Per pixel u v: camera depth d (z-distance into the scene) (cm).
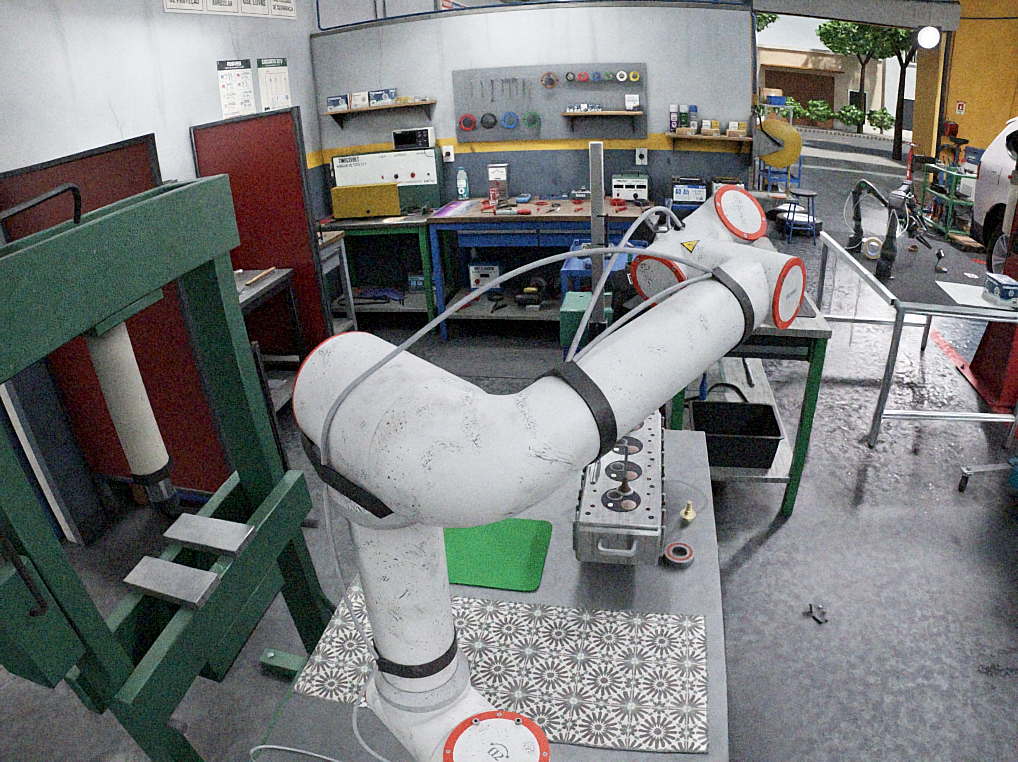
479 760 59.0
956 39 1009.9
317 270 333.3
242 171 313.6
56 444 232.9
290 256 333.5
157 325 202.0
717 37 368.2
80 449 245.7
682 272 65.9
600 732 83.0
